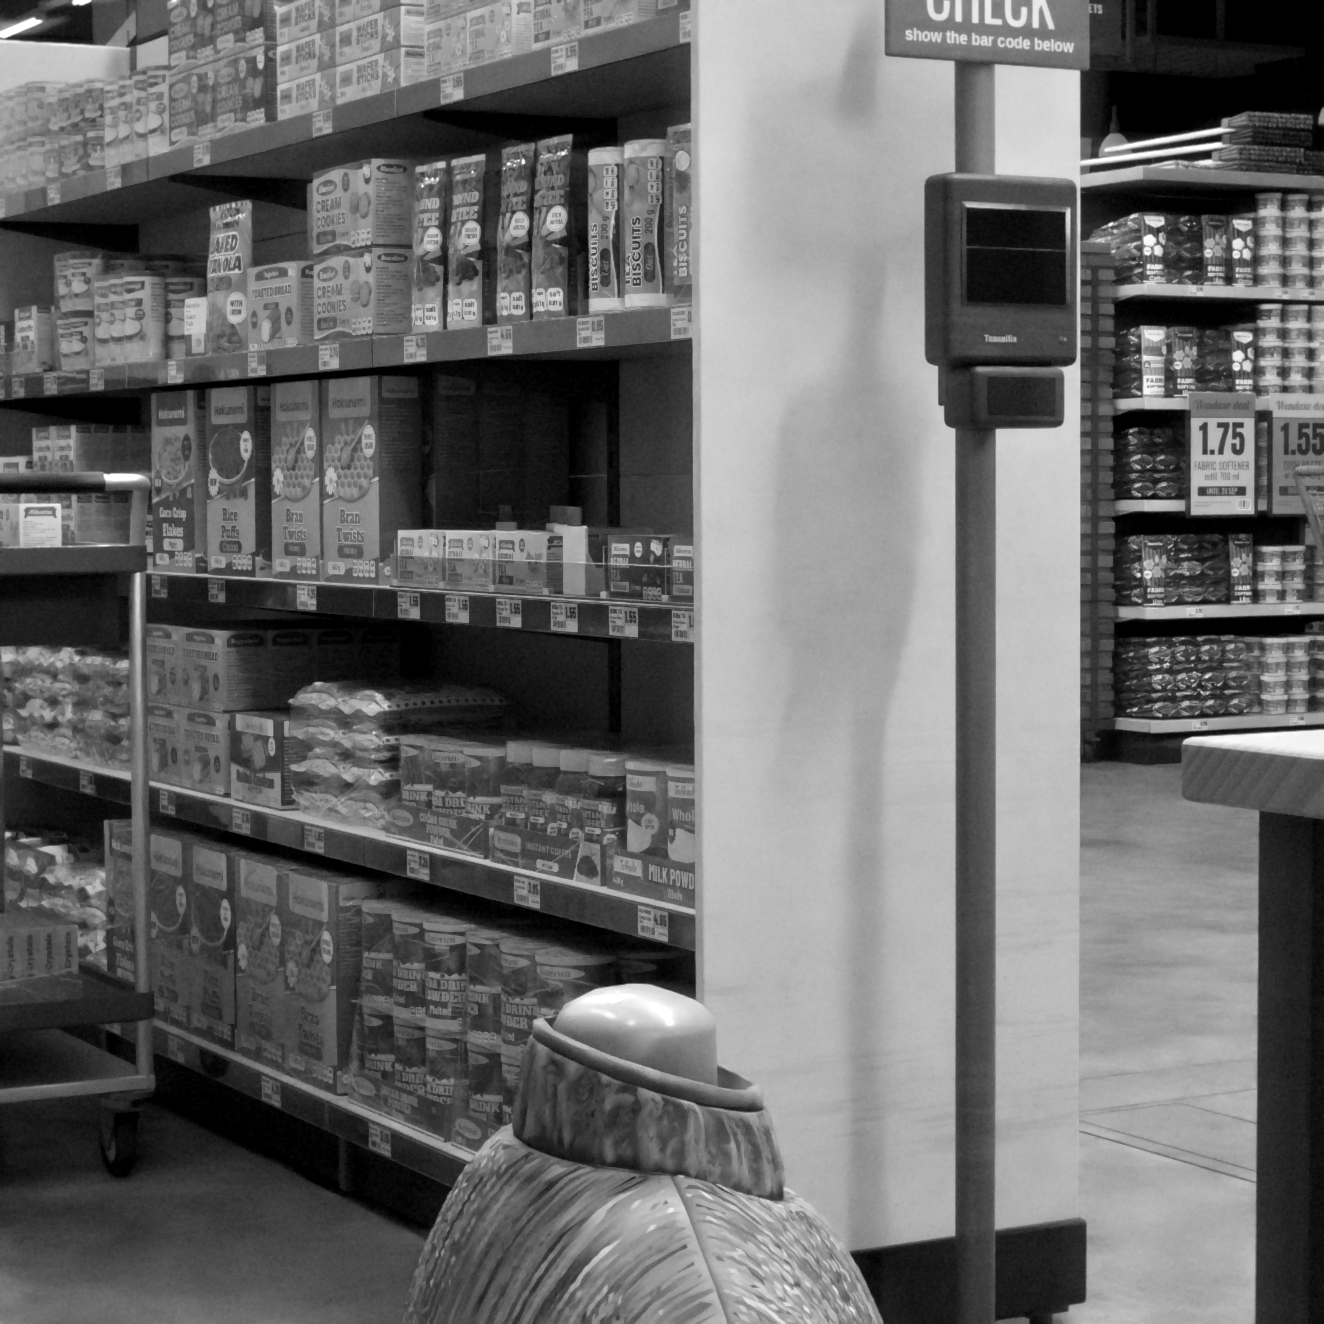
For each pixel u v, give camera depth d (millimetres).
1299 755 1639
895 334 3480
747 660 3407
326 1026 4367
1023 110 3549
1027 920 3602
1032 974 3609
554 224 3889
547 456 4493
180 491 5037
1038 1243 3609
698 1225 1394
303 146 4788
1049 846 3613
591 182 3779
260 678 4873
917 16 3284
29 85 5786
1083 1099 5011
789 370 3416
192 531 4999
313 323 4609
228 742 4853
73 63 6145
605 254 3771
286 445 4641
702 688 3383
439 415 4410
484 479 4447
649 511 4397
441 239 4203
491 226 4425
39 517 4564
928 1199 3554
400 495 4381
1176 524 11464
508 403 4460
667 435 4345
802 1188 3472
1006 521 3563
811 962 3464
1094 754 10975
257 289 4719
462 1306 1431
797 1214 1461
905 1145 3536
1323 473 9438
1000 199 3291
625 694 4477
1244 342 11050
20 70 6094
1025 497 3574
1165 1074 5217
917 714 3517
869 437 3470
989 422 3287
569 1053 1451
